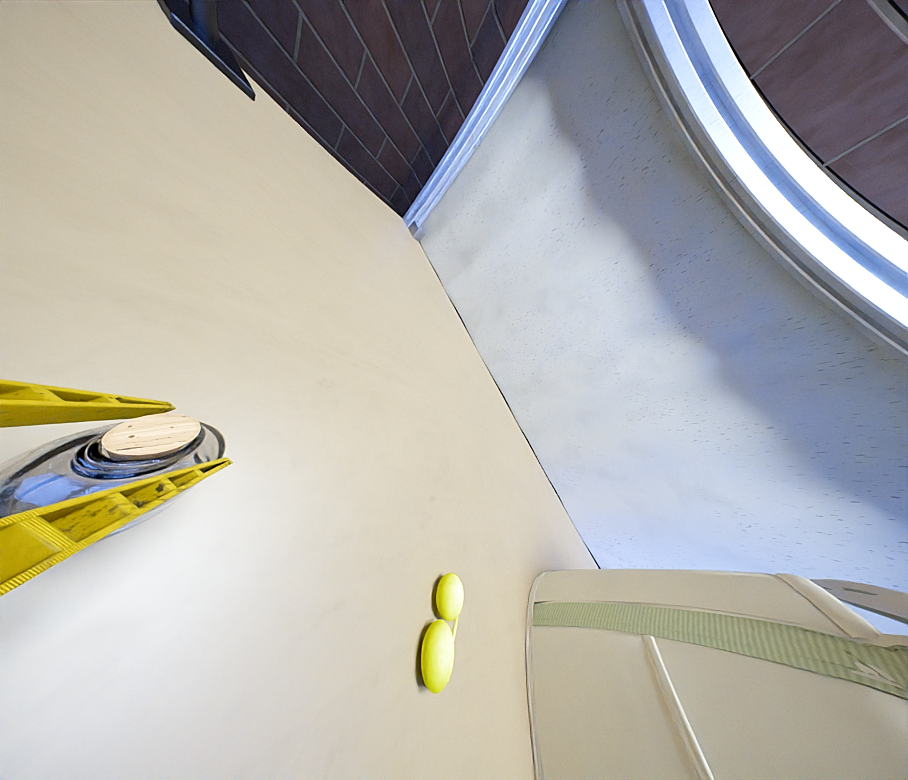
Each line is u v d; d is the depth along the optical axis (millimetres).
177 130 270
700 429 488
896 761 186
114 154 217
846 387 420
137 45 293
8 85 201
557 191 549
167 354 169
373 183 831
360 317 335
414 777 179
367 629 181
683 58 425
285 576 159
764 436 457
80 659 119
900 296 369
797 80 472
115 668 122
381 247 508
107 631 123
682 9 428
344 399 248
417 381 371
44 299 154
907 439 412
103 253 178
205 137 291
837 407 424
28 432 131
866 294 375
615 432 558
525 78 567
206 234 230
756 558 491
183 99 298
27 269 157
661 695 224
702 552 522
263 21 550
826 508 446
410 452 286
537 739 254
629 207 495
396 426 288
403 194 892
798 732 197
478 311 697
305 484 186
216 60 368
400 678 187
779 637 223
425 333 477
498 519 368
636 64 481
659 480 536
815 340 422
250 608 147
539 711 260
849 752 190
